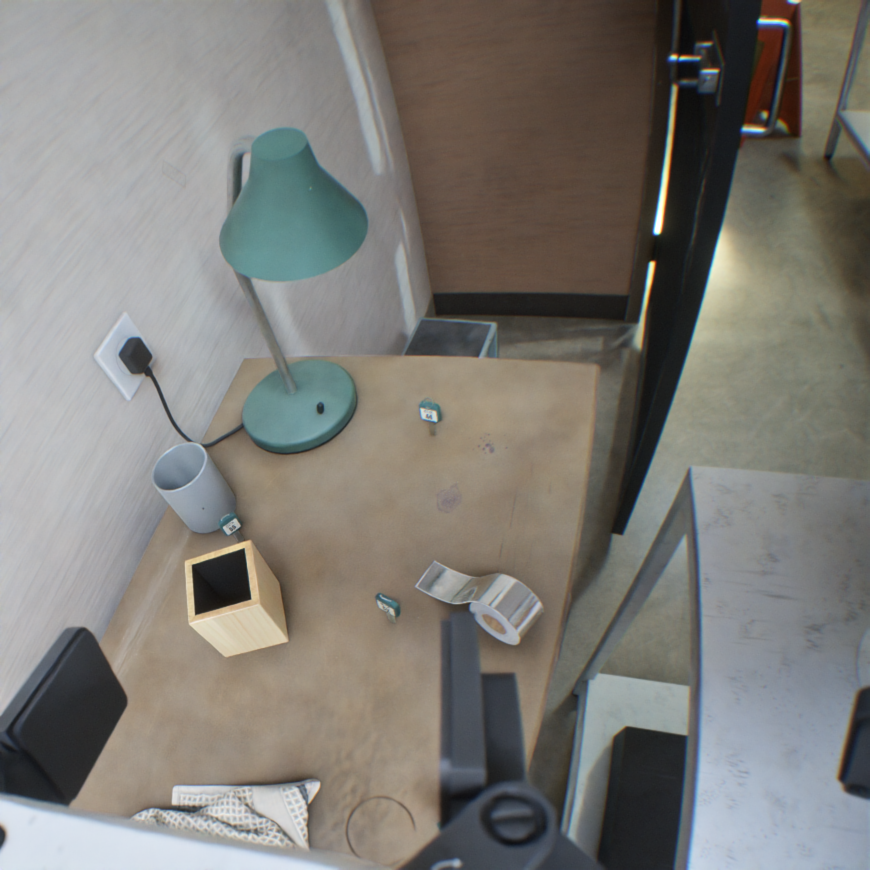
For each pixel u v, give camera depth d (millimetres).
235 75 708
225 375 873
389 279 1418
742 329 1259
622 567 1214
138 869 65
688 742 416
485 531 548
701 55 410
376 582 585
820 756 326
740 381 1212
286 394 724
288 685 581
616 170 1105
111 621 742
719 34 373
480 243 1532
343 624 582
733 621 409
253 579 541
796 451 1064
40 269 548
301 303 1029
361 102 1075
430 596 548
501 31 947
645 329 1315
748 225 1365
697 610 438
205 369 827
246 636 586
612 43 841
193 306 769
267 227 389
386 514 615
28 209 514
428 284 1757
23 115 472
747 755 361
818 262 1180
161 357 740
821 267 1170
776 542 410
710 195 494
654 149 994
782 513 415
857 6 1402
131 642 709
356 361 745
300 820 493
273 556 665
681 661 1057
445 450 614
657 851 768
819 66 1419
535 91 1039
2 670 638
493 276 1617
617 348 1460
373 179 1207
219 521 656
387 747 503
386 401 688
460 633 95
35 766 126
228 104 714
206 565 586
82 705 140
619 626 801
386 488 630
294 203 371
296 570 640
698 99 617
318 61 887
